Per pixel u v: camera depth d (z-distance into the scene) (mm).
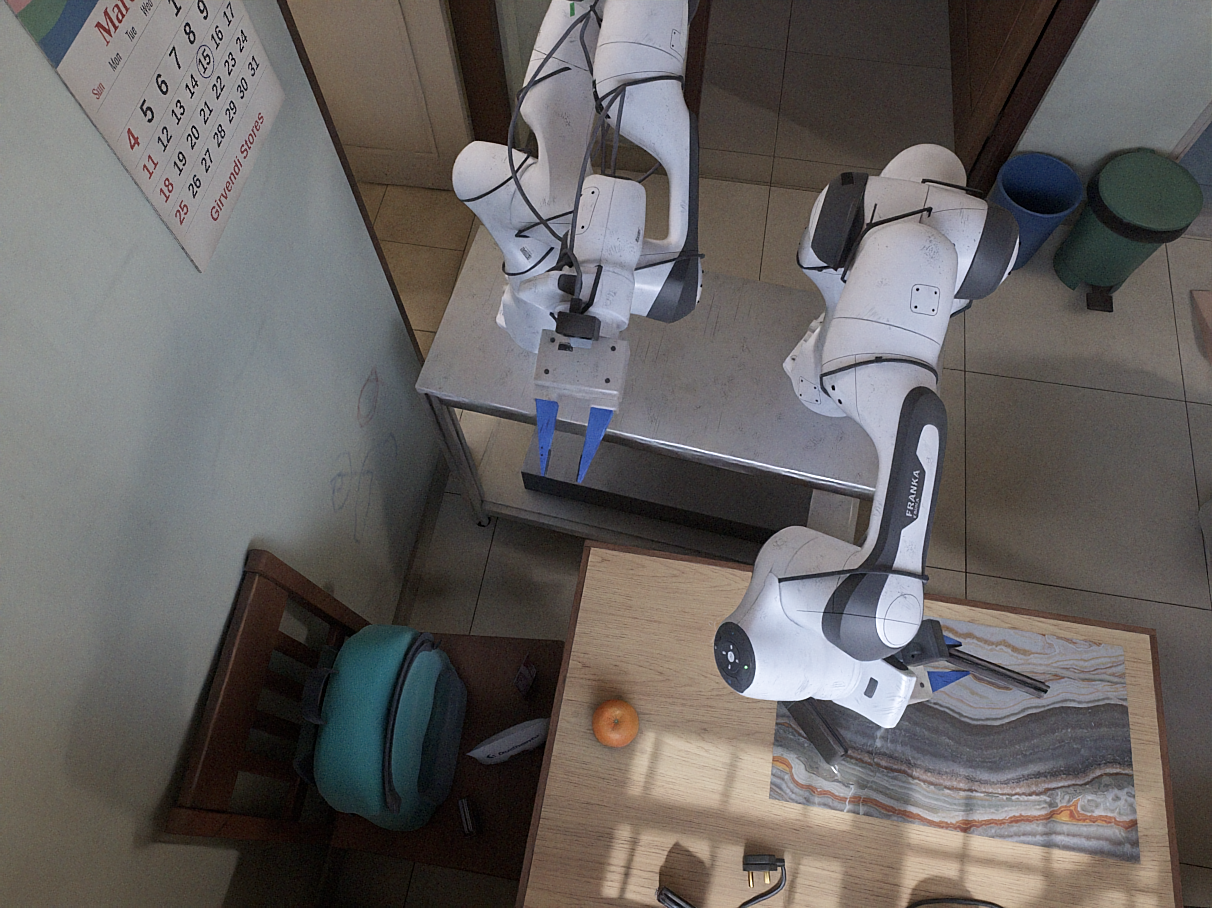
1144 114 2209
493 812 1490
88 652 920
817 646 851
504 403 1530
